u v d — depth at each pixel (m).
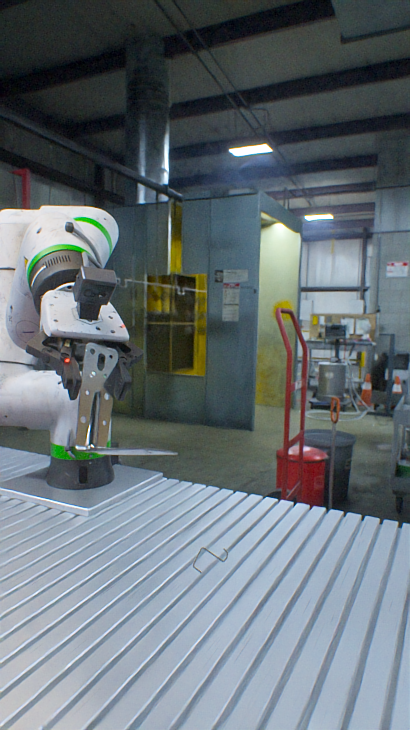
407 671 0.562
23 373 1.123
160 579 0.749
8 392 1.086
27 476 1.168
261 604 0.702
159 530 0.931
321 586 0.740
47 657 0.578
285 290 6.847
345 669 0.563
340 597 0.711
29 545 0.850
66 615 0.657
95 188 9.840
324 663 0.584
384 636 0.624
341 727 0.496
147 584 0.734
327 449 3.216
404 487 3.066
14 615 0.650
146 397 6.023
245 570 0.782
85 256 0.618
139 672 0.557
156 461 4.171
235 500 1.088
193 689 0.527
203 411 5.691
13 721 0.489
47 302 0.619
